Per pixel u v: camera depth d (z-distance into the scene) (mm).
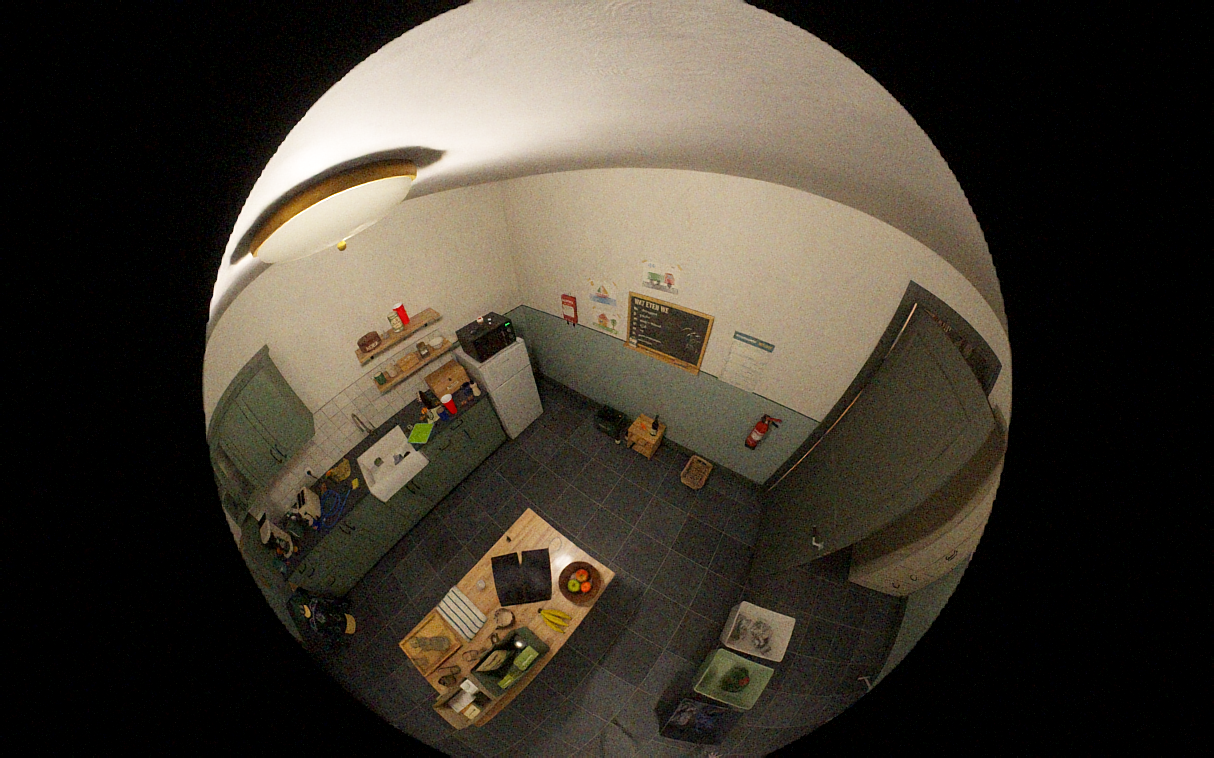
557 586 1190
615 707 1053
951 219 103
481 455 2569
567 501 2417
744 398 1931
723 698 945
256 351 778
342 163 148
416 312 1925
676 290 1752
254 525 631
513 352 2397
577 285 2280
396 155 233
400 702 645
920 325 761
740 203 1165
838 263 1020
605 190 1564
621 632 1541
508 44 63
